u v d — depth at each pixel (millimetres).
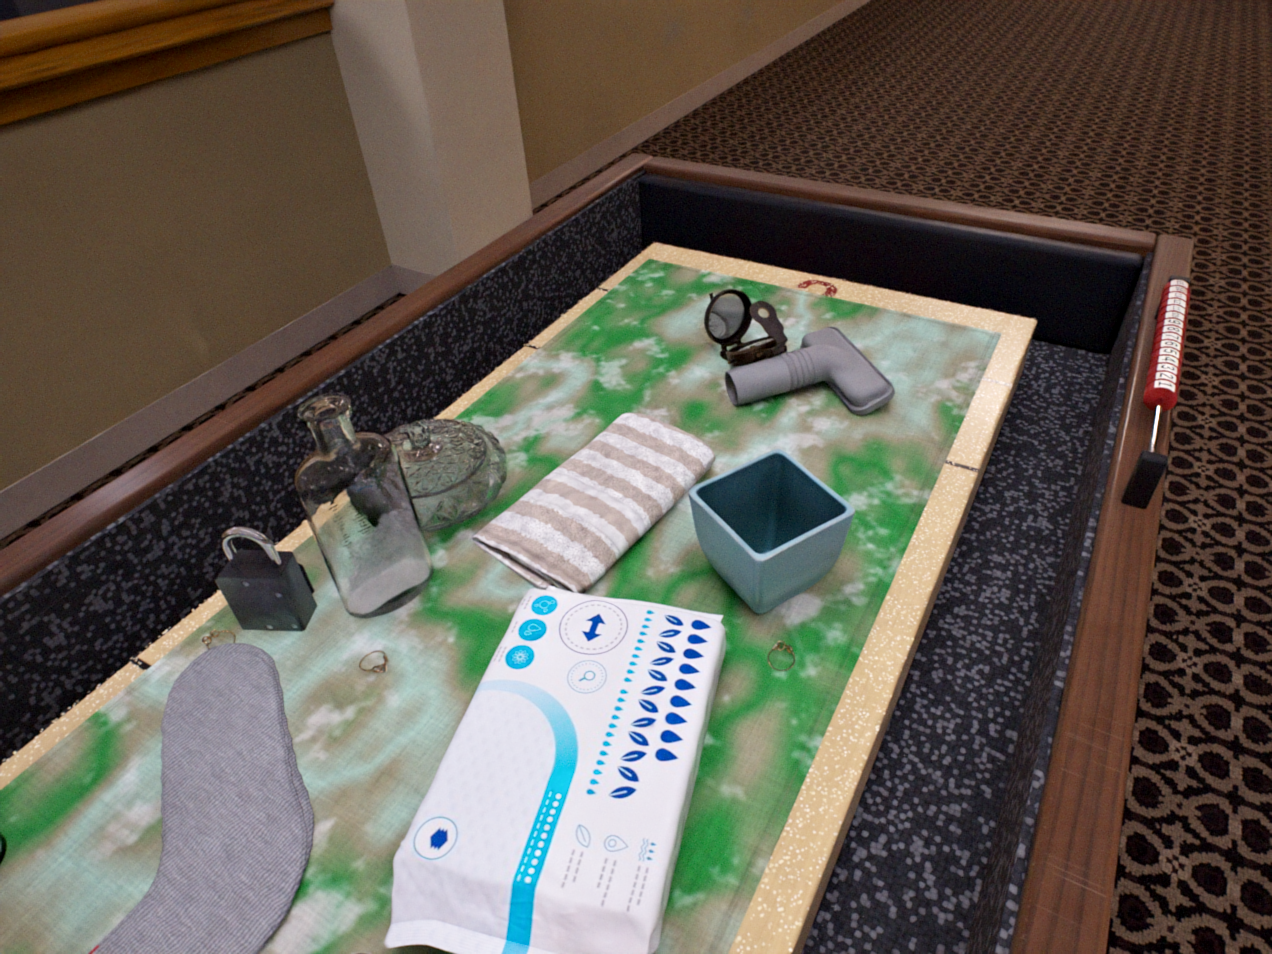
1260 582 1574
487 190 2441
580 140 3271
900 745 628
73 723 564
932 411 804
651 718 497
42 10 5849
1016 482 856
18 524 1820
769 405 822
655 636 545
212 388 2145
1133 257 958
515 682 520
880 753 623
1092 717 483
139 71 1761
